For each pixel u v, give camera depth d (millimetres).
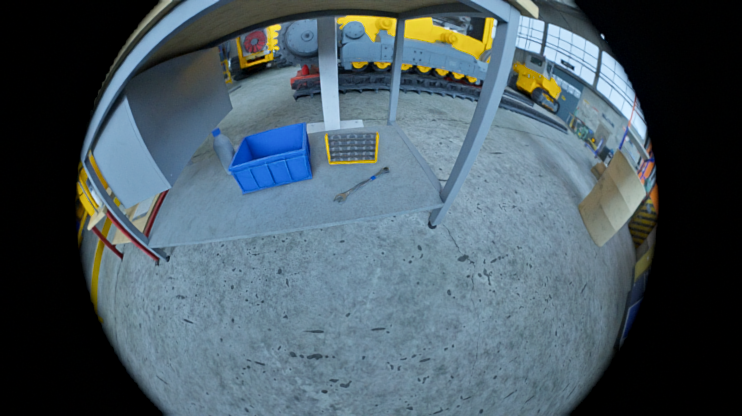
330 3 354
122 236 353
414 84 2105
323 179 665
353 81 2098
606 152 3218
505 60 217
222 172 701
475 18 1647
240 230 508
